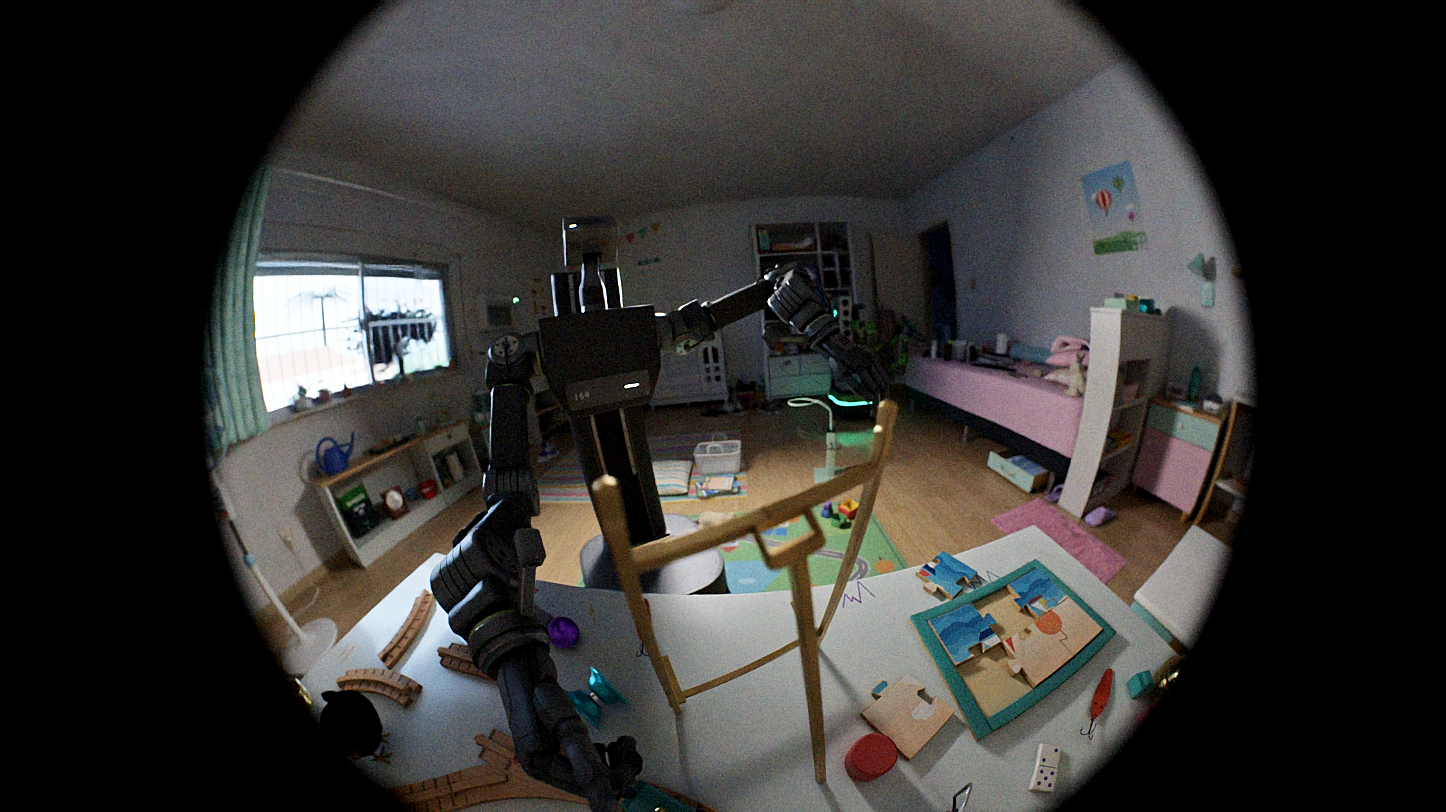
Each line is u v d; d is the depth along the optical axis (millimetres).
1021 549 303
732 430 2753
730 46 1016
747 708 203
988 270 2178
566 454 2495
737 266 3693
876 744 124
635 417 862
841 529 1240
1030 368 1550
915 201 3091
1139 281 691
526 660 121
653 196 3064
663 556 96
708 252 3660
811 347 459
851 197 3390
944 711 143
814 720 109
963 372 1772
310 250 589
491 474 389
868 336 2403
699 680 239
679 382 3658
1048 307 1547
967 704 138
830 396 2910
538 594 354
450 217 1782
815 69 1198
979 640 198
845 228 3180
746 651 274
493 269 2484
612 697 190
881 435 133
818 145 2178
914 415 2545
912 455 1810
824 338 439
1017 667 145
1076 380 870
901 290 3484
